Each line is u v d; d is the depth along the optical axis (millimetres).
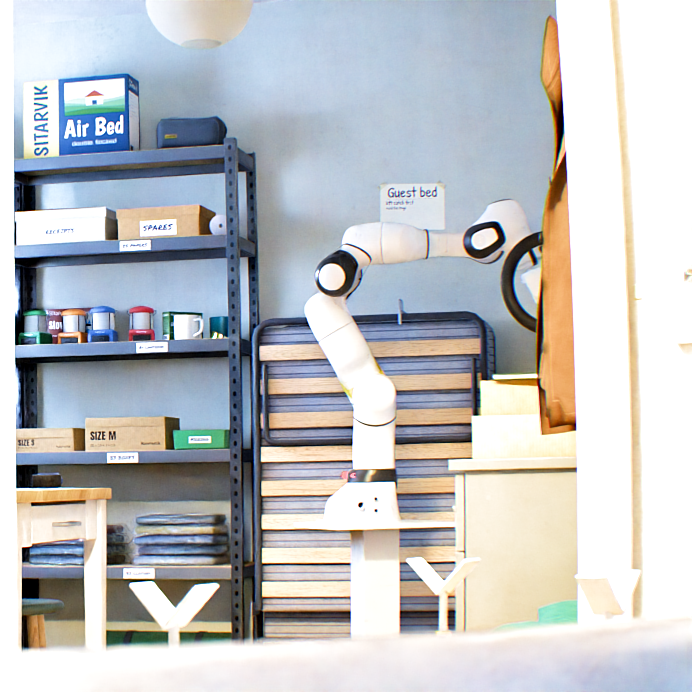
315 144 5738
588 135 2339
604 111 2333
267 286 5763
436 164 5597
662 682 538
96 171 5953
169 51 5928
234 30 4851
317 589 5297
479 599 3410
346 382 4666
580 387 2327
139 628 5832
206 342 5503
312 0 5770
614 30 2347
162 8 4822
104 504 4617
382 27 5684
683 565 2143
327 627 5382
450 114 5590
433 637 543
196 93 5887
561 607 3242
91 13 5971
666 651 550
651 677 539
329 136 5723
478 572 3415
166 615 1556
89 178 5960
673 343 2166
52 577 5622
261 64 5817
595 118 2337
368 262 4592
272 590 5344
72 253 5671
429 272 5584
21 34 6115
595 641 548
